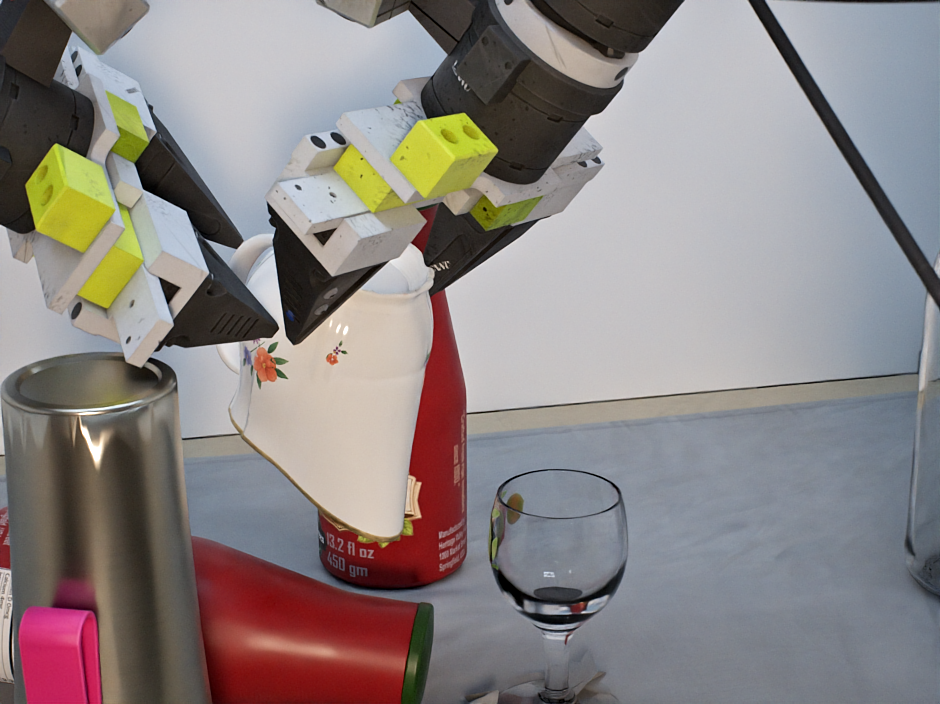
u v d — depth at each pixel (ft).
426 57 3.720
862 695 2.854
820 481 3.636
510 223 2.374
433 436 3.113
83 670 2.000
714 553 3.331
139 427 2.005
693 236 3.985
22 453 2.010
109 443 1.991
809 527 3.434
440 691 2.862
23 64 2.167
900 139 4.027
